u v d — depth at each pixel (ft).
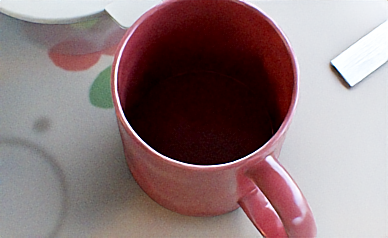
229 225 1.614
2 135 1.652
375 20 1.725
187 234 1.608
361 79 1.684
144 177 1.491
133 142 1.333
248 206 1.543
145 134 1.637
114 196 1.624
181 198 1.487
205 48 1.573
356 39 1.714
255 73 1.582
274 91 1.541
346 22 1.723
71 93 1.676
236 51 1.552
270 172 1.347
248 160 1.310
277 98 1.535
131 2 1.445
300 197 1.347
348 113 1.673
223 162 1.625
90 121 1.662
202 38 1.532
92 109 1.668
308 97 1.681
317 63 1.699
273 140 1.318
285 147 1.654
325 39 1.712
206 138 1.636
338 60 1.692
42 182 1.629
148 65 1.545
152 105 1.652
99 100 1.673
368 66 1.689
